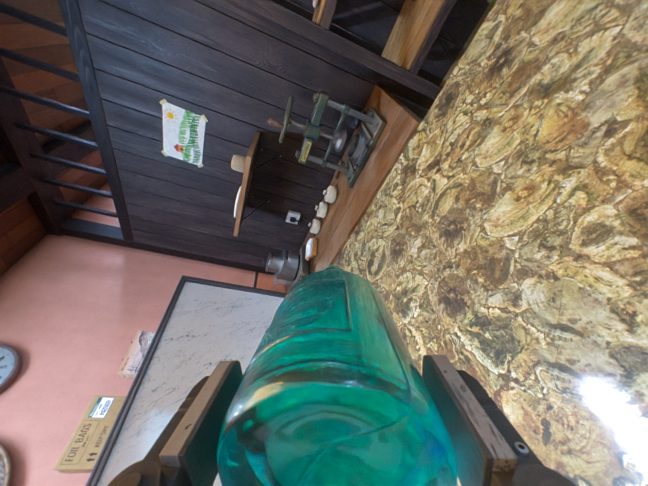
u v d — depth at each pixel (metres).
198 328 0.930
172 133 1.250
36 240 1.602
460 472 0.065
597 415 0.239
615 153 0.268
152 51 1.016
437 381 0.077
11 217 1.402
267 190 1.517
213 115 1.199
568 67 0.332
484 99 0.458
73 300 1.461
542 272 0.309
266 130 1.260
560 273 0.291
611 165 0.269
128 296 1.588
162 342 0.854
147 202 1.549
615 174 0.265
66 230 1.689
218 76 1.086
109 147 1.292
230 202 1.572
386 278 0.636
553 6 0.371
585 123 0.300
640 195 0.244
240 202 1.202
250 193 1.529
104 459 0.609
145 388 0.750
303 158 1.070
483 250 0.393
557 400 0.269
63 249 1.649
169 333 0.882
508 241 0.358
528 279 0.322
